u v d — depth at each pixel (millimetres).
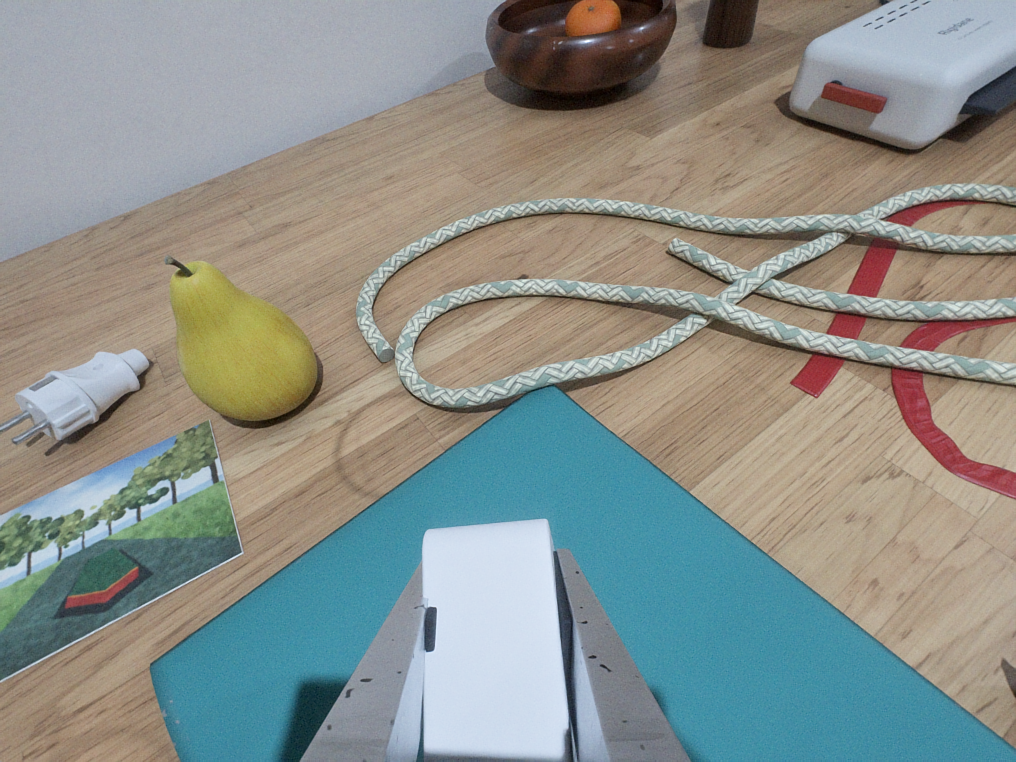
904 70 404
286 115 578
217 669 220
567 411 283
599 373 298
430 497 258
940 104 398
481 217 428
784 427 283
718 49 618
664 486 247
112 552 278
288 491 292
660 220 408
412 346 345
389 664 89
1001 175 403
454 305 369
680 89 561
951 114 412
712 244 389
